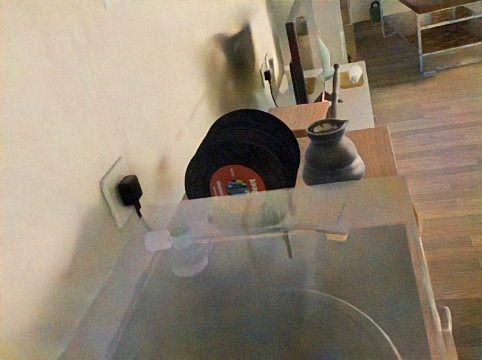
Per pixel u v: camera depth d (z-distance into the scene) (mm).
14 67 604
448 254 1808
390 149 1007
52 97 670
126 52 900
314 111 1297
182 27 1208
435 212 2040
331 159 900
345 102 2062
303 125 1235
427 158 2426
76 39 745
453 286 1668
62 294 641
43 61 661
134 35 942
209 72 1379
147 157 932
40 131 637
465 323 1526
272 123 871
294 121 1270
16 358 550
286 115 1317
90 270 708
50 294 618
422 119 2808
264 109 2066
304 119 1266
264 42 2252
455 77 3231
